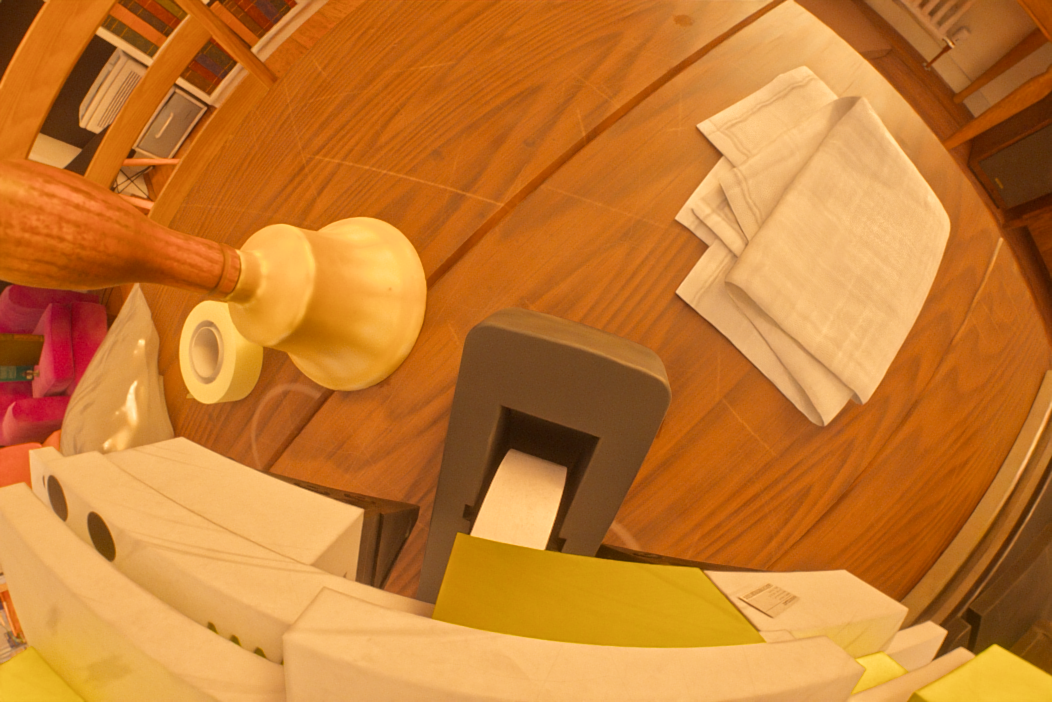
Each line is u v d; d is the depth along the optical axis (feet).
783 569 0.430
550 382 0.286
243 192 0.579
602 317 0.476
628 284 0.471
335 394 0.537
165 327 0.617
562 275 0.485
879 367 0.364
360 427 0.530
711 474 0.452
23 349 2.265
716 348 0.453
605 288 0.476
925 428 0.389
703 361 0.456
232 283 0.295
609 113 0.473
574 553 0.338
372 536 0.218
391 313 0.474
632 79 0.467
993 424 0.352
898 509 0.395
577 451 0.421
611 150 0.473
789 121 0.403
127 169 3.625
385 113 0.529
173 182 1.241
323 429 0.541
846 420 0.418
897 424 0.400
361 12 0.547
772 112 0.412
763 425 0.441
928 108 2.192
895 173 0.327
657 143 0.463
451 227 0.509
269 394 0.560
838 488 0.418
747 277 0.394
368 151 0.533
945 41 1.632
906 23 1.981
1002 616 0.187
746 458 0.445
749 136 0.424
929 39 1.867
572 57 0.481
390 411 0.522
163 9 1.882
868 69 0.390
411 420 0.517
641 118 0.466
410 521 0.343
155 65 0.805
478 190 0.503
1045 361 0.312
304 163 0.554
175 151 3.706
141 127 0.941
